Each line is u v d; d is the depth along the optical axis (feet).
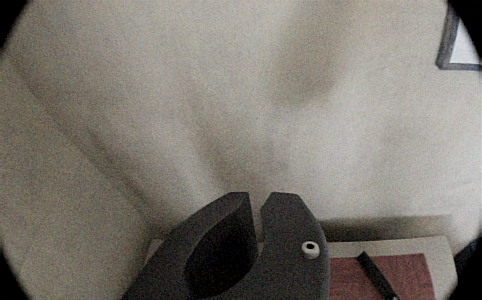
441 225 1.799
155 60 0.958
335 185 1.486
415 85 0.911
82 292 1.352
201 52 0.916
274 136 1.218
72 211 1.373
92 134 1.348
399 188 1.450
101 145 1.417
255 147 1.294
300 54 0.882
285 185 1.539
